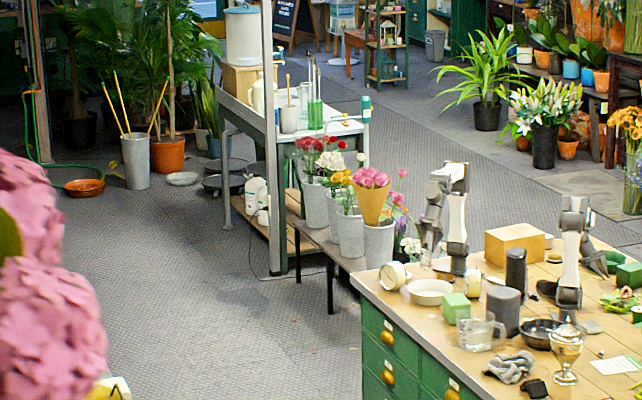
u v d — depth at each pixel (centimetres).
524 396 361.1
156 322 644.9
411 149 975.3
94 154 981.6
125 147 872.1
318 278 702.9
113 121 1010.7
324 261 730.1
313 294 679.1
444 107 1119.3
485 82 969.8
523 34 1031.4
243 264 727.9
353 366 587.8
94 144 1006.1
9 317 78.8
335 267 719.9
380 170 917.9
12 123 1091.5
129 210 835.5
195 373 583.7
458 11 1309.8
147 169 882.2
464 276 436.6
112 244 767.6
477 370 378.9
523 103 903.7
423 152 965.7
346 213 621.6
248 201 771.8
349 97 1166.0
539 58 1009.9
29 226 99.8
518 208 821.1
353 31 1249.5
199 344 616.4
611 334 403.4
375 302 441.9
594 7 976.9
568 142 933.2
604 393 362.0
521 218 800.3
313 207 669.6
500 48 1009.1
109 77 1014.6
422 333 407.2
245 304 666.8
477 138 1007.1
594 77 919.3
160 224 804.6
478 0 1333.5
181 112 1011.7
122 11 985.2
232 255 743.5
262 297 676.2
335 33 1316.9
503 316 398.4
